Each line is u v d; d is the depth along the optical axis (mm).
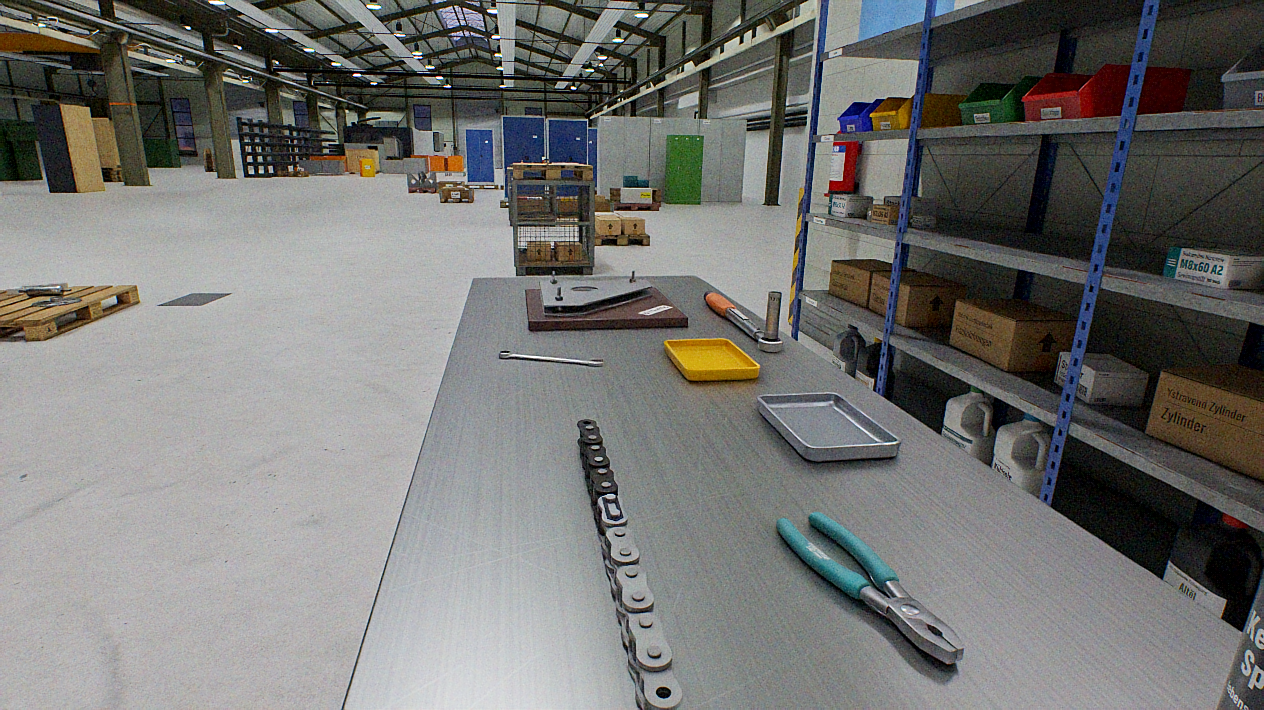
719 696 393
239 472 2571
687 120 18394
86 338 4335
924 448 741
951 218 3145
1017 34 2538
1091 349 2393
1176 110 1856
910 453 728
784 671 413
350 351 4163
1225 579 1586
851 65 4022
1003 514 604
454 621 452
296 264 7324
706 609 469
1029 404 1910
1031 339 2152
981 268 2952
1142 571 521
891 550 545
